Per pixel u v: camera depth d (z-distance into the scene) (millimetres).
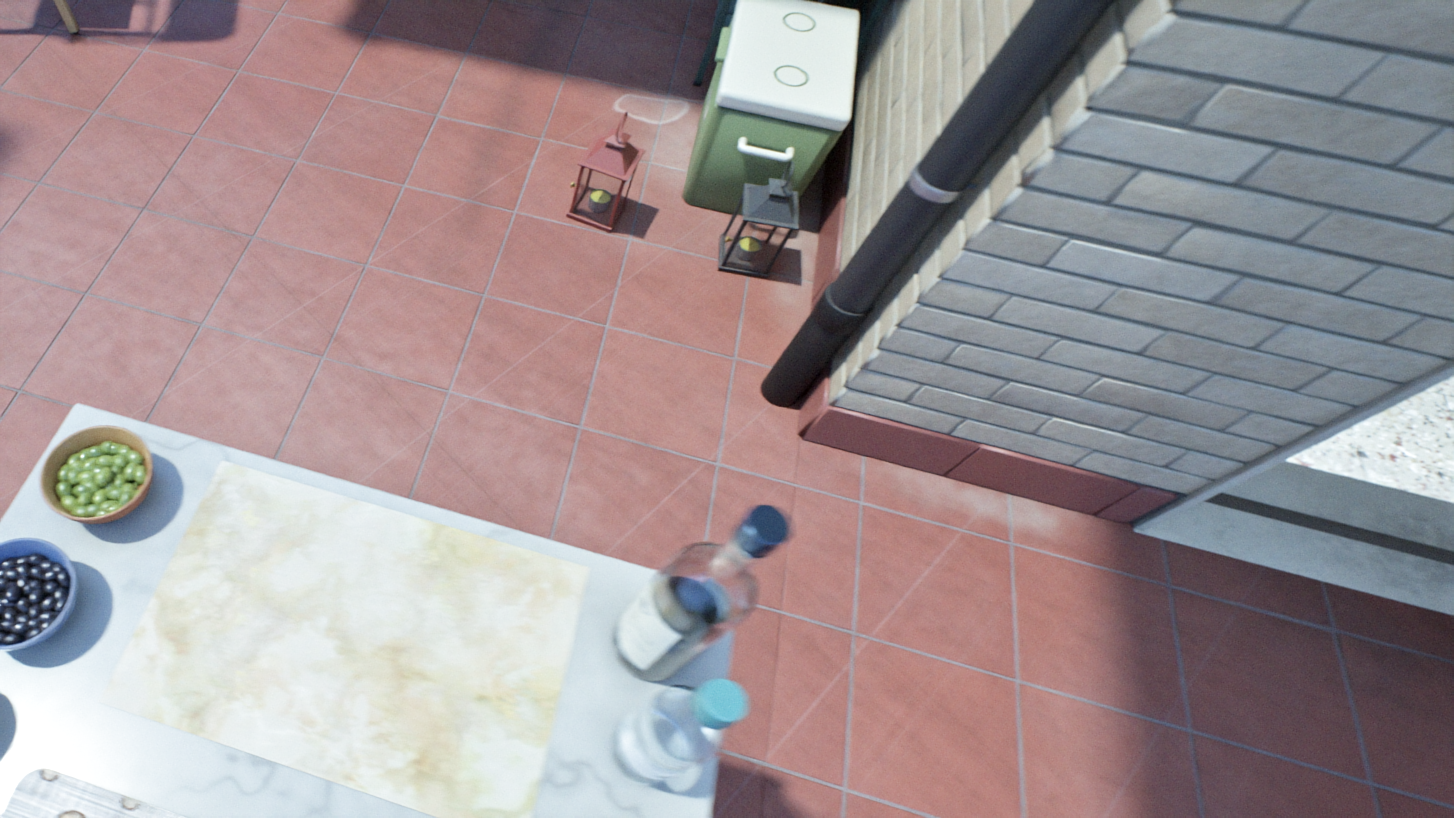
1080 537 1716
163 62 2426
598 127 2322
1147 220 1173
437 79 2413
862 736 1506
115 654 777
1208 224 1154
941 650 1590
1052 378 1469
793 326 1980
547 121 2333
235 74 2407
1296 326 1243
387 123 2313
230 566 822
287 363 1896
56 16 2526
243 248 2069
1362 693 1564
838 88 1879
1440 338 1188
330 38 2500
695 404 1862
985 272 1324
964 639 1601
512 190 2191
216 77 2397
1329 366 1281
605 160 1973
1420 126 975
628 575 827
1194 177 1106
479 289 2018
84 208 2126
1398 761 1503
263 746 738
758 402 1868
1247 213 1121
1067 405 1512
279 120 2310
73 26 2459
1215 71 991
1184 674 1576
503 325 1963
